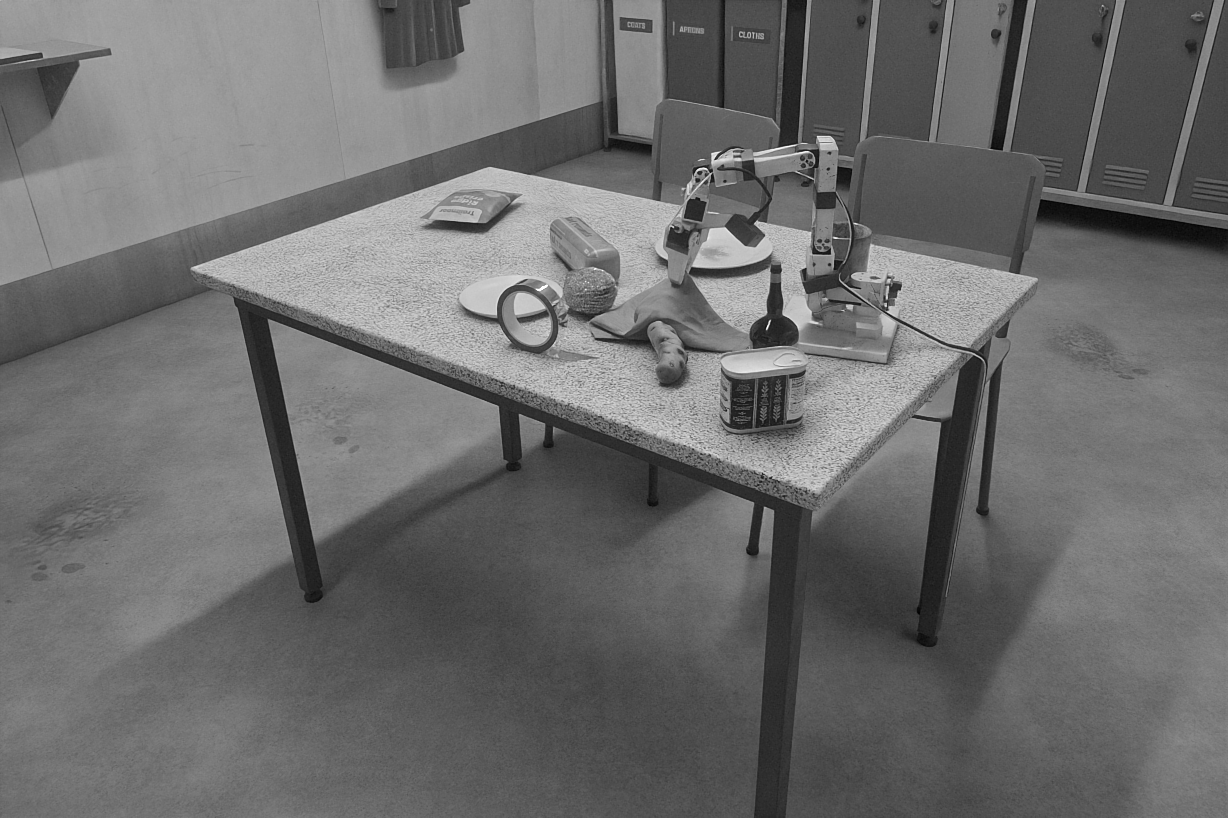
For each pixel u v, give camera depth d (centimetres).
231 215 361.2
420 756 172.6
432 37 398.4
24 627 204.4
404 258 174.5
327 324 153.9
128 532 232.6
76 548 227.6
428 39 397.7
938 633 196.1
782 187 454.0
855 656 191.1
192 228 350.5
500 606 206.4
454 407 281.2
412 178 423.9
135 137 326.0
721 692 183.9
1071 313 326.1
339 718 180.7
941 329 143.7
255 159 362.8
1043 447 254.9
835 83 424.1
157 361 312.0
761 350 120.7
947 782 165.0
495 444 263.0
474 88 438.0
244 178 361.5
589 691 184.9
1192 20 338.3
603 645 195.5
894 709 179.2
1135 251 373.2
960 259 370.6
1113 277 351.8
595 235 163.9
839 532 225.6
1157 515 228.2
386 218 194.1
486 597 209.0
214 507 240.7
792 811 160.8
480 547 224.1
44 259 314.1
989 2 368.2
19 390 297.0
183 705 184.4
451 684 187.4
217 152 350.3
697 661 191.0
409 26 388.5
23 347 316.2
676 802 162.9
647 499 236.9
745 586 210.0
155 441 268.8
